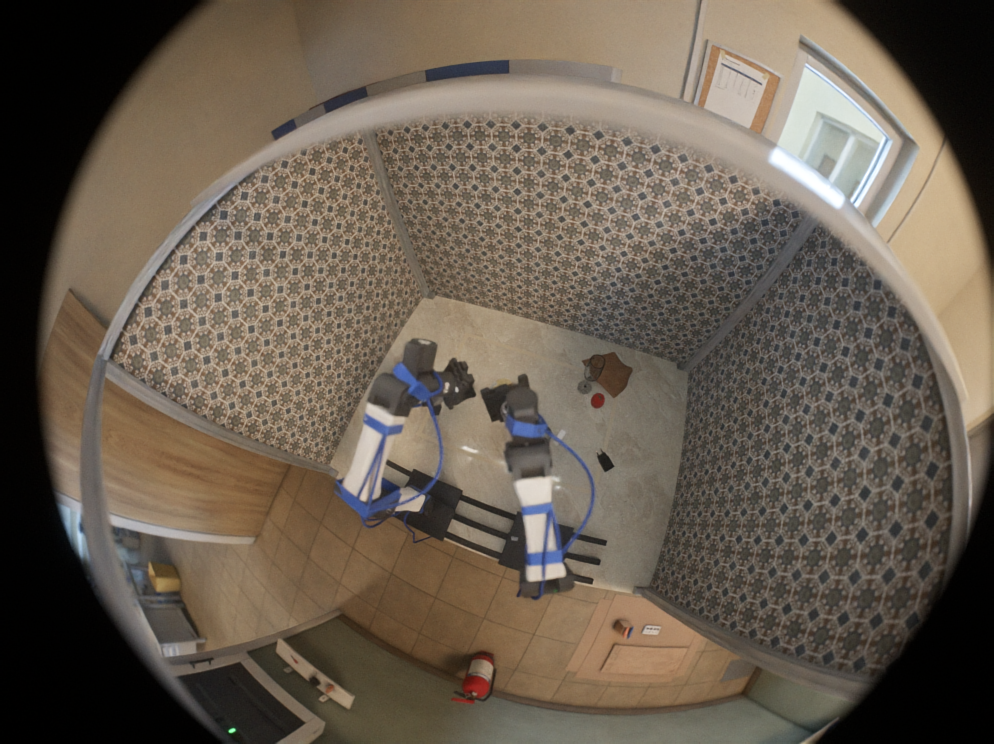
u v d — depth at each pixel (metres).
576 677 0.922
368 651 0.853
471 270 1.048
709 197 0.484
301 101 0.800
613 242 0.726
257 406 0.536
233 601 0.856
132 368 0.151
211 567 0.955
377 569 1.303
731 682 0.614
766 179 0.071
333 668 0.559
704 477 0.685
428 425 0.980
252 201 0.357
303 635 0.668
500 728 0.518
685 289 0.757
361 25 0.470
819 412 0.316
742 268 0.594
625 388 1.040
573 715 0.677
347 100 0.615
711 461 0.681
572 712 0.709
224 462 0.998
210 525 0.819
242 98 0.438
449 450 0.935
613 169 0.535
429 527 0.778
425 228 0.912
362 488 0.403
